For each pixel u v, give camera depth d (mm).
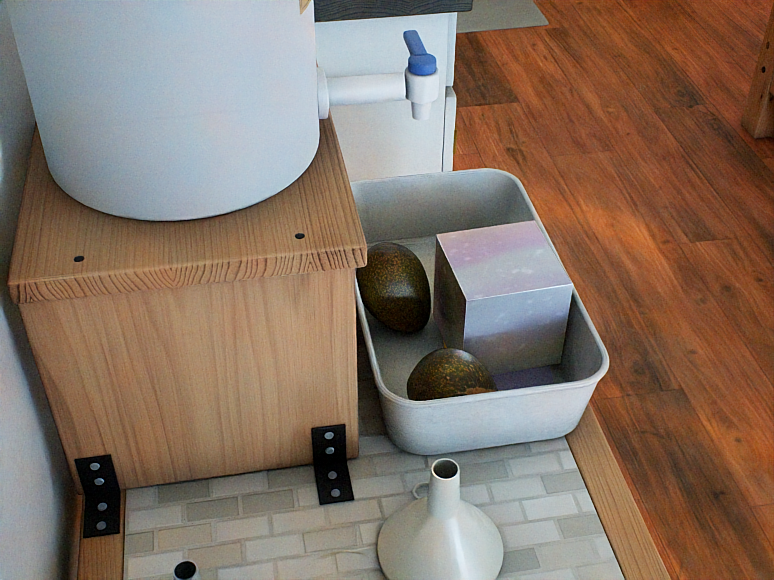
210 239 728
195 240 727
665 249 2409
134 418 808
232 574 799
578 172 2669
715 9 3468
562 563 808
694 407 2006
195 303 742
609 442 1934
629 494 862
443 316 980
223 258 711
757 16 3425
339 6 1387
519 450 900
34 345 740
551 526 836
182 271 708
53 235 731
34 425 800
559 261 928
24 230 735
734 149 2761
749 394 2035
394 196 1098
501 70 3116
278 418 838
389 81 812
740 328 2190
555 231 2464
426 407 828
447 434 869
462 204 1119
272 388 814
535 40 3278
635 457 1905
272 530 832
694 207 2545
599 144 2779
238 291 742
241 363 790
